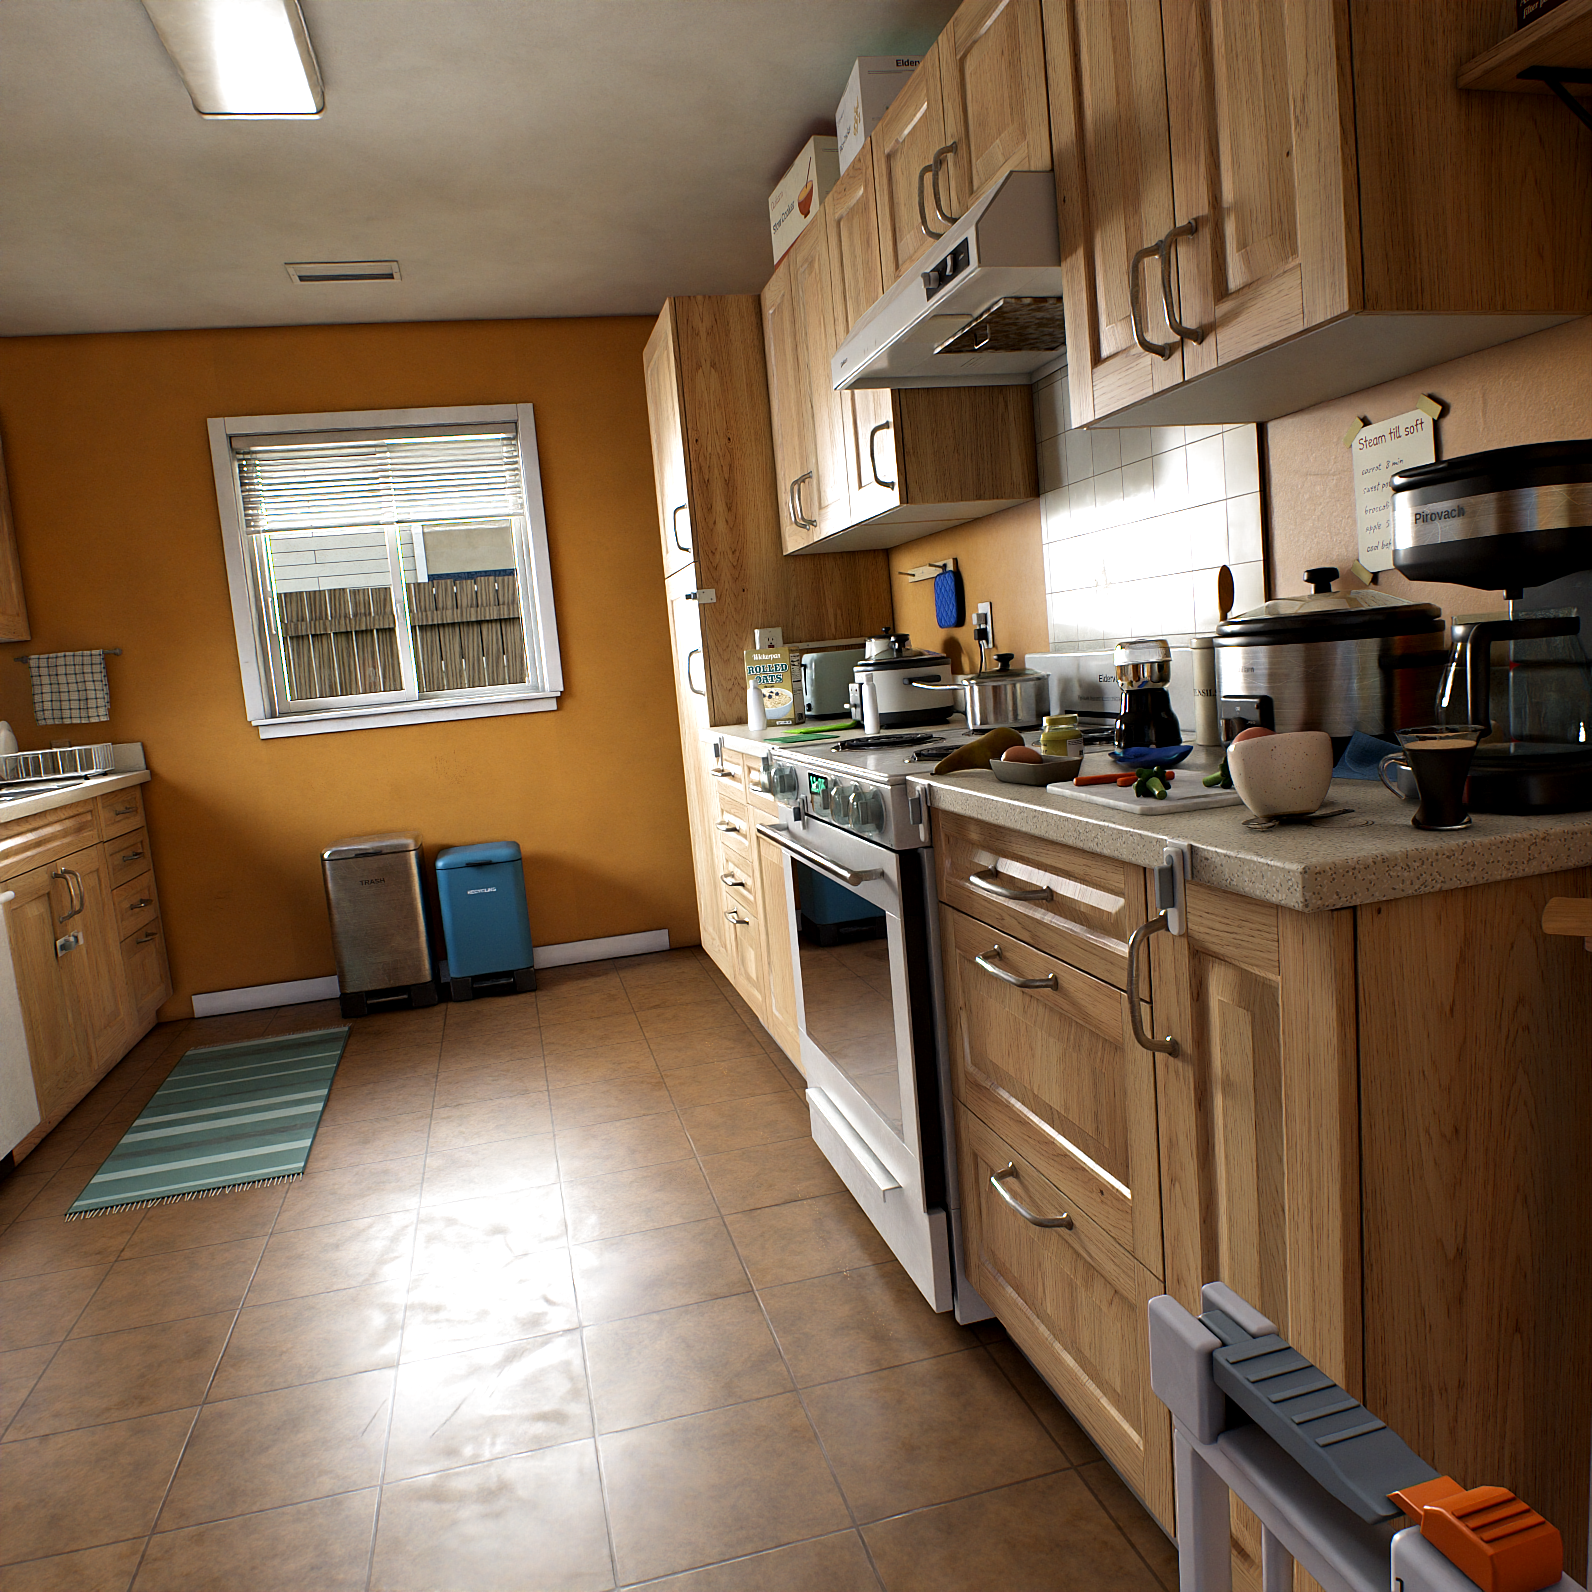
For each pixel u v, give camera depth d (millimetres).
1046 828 1297
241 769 4196
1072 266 1686
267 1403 1847
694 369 3392
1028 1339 1611
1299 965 950
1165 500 2096
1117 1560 1381
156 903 4132
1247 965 1022
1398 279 1181
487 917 4138
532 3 2261
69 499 3979
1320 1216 958
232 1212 2568
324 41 2318
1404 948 920
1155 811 1170
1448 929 929
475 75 2515
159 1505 1621
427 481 4276
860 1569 1406
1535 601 1122
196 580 4101
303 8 2196
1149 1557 1380
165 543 4066
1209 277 1383
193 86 2312
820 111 2843
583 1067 3334
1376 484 1601
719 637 3484
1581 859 940
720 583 3469
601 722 4492
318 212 3154
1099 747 1903
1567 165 1219
